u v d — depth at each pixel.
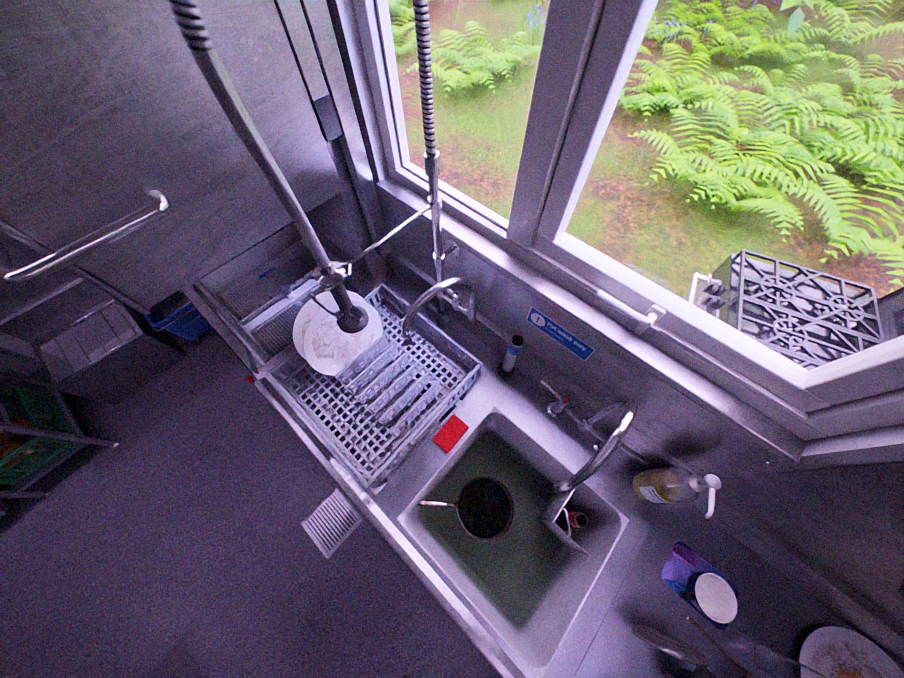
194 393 1.967
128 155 0.521
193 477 1.738
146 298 0.667
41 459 1.589
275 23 0.559
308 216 1.290
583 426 0.910
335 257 1.321
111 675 1.362
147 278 0.646
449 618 1.460
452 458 0.996
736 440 0.640
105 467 1.760
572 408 1.000
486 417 1.023
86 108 0.460
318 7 0.581
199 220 0.654
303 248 1.541
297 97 0.653
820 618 0.771
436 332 1.065
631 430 0.867
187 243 0.663
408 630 1.439
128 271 0.615
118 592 1.497
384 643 1.417
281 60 0.597
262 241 1.368
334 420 0.979
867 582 0.656
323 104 0.690
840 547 0.642
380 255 1.150
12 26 0.382
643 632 0.689
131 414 1.902
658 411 0.749
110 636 1.423
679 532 0.856
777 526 0.734
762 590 0.797
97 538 1.600
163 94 0.509
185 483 1.724
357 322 0.717
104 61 0.447
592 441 0.969
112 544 1.588
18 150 0.438
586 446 0.961
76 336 1.840
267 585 1.514
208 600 1.485
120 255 0.591
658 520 0.869
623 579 0.806
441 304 1.042
